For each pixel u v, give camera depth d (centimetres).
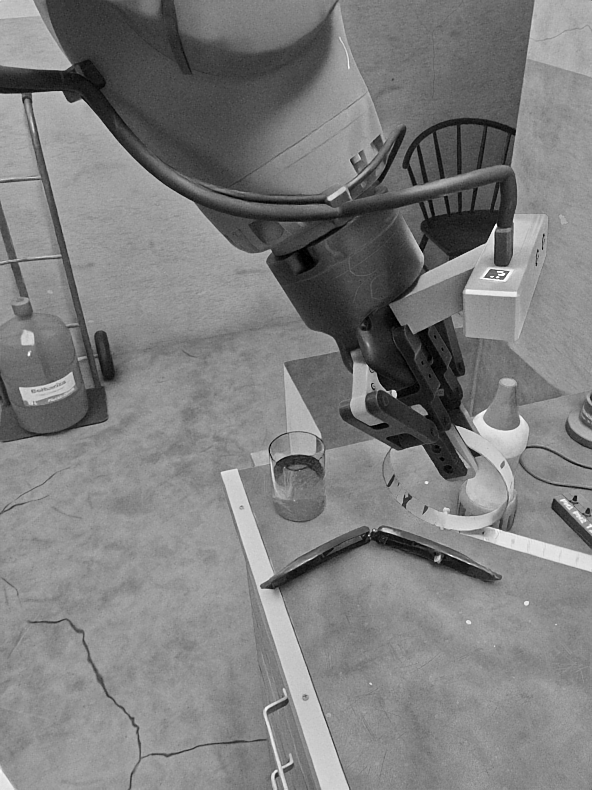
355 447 100.8
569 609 76.5
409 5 254.0
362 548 85.0
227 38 25.3
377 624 76.0
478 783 61.9
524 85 134.1
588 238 125.1
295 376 141.8
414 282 37.1
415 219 304.5
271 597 79.5
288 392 139.2
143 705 165.4
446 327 42.2
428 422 37.6
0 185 247.5
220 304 299.7
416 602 78.1
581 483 92.8
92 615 187.3
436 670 71.1
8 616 188.2
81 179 254.4
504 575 80.7
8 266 264.2
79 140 246.8
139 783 150.6
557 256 134.9
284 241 33.4
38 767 154.3
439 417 38.7
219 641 179.0
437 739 65.3
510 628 74.9
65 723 162.5
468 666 71.4
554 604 77.2
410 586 80.0
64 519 217.6
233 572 197.5
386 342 36.5
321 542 86.1
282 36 26.2
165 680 170.6
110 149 251.5
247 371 282.9
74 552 206.2
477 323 31.3
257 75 28.4
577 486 91.8
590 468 94.8
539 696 68.4
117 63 28.3
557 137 127.7
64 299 278.0
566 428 101.6
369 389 35.3
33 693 169.2
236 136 30.0
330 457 99.2
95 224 265.0
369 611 77.4
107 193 259.9
